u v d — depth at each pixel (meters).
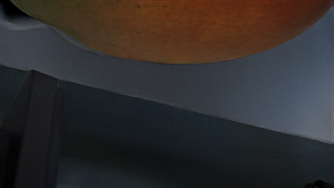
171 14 0.313
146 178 0.582
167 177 0.591
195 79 0.488
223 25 0.315
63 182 0.549
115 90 0.494
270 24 0.318
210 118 0.723
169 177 0.592
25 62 0.494
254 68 0.483
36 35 0.489
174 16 0.313
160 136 0.660
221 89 0.488
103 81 0.493
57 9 0.331
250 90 0.487
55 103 0.160
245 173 0.628
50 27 0.389
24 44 0.491
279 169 0.650
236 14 0.311
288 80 0.483
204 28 0.316
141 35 0.324
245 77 0.485
